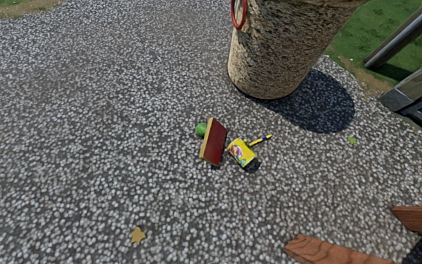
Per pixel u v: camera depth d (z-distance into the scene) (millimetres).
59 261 517
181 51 964
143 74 874
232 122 765
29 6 1098
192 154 689
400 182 670
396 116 816
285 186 646
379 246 568
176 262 527
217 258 536
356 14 1216
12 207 578
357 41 1074
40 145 680
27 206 581
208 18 1119
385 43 866
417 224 559
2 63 869
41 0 1134
